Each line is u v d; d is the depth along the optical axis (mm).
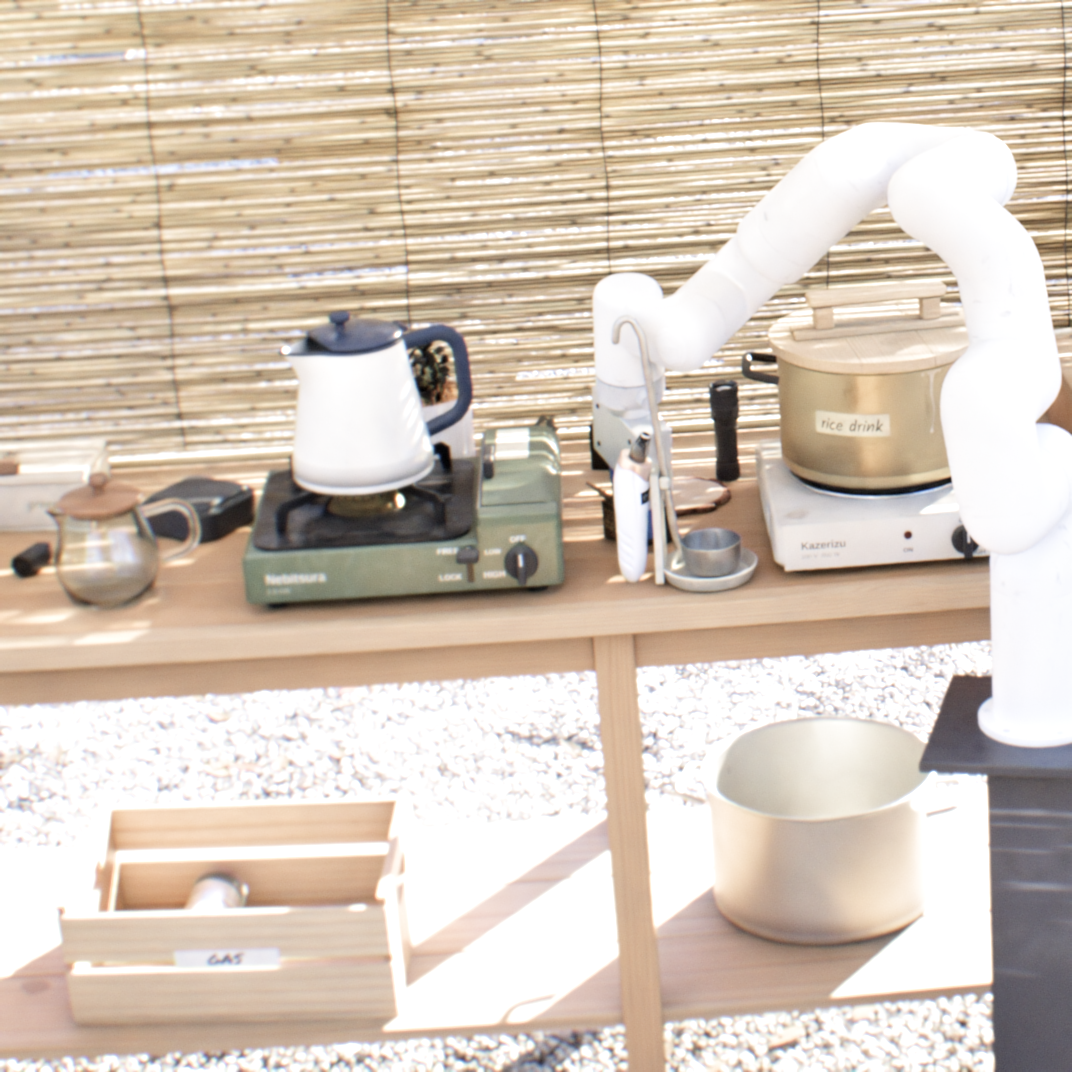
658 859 3382
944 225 2673
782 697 4419
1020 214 3387
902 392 2957
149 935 2968
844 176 2752
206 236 3256
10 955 3143
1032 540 2675
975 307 2710
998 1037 2895
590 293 3339
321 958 3127
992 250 2679
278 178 3251
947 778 3267
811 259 2819
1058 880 2834
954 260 2697
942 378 2976
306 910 2976
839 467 2984
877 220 3364
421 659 2892
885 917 3174
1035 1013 2880
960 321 3054
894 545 2941
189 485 3136
